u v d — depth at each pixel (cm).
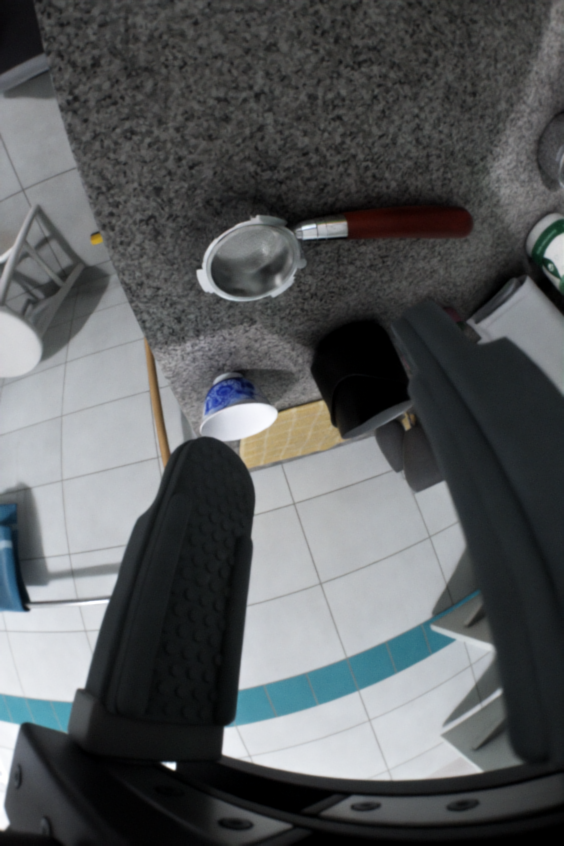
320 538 66.5
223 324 25.5
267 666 52.1
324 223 17.5
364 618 58.3
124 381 80.9
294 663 52.8
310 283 24.2
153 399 67.9
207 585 6.0
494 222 21.6
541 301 26.2
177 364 28.1
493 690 47.0
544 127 11.8
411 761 38.5
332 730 44.4
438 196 18.4
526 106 10.5
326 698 48.7
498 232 22.9
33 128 41.8
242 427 35.2
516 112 11.1
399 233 18.4
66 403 76.2
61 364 82.0
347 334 29.7
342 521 68.6
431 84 10.1
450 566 64.2
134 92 8.0
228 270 19.1
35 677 40.4
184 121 10.3
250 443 51.8
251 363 32.1
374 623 57.8
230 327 26.1
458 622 49.2
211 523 7.1
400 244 22.5
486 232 22.8
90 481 67.3
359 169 15.5
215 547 6.8
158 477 69.8
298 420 49.7
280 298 24.8
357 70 9.4
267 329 28.0
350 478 73.5
